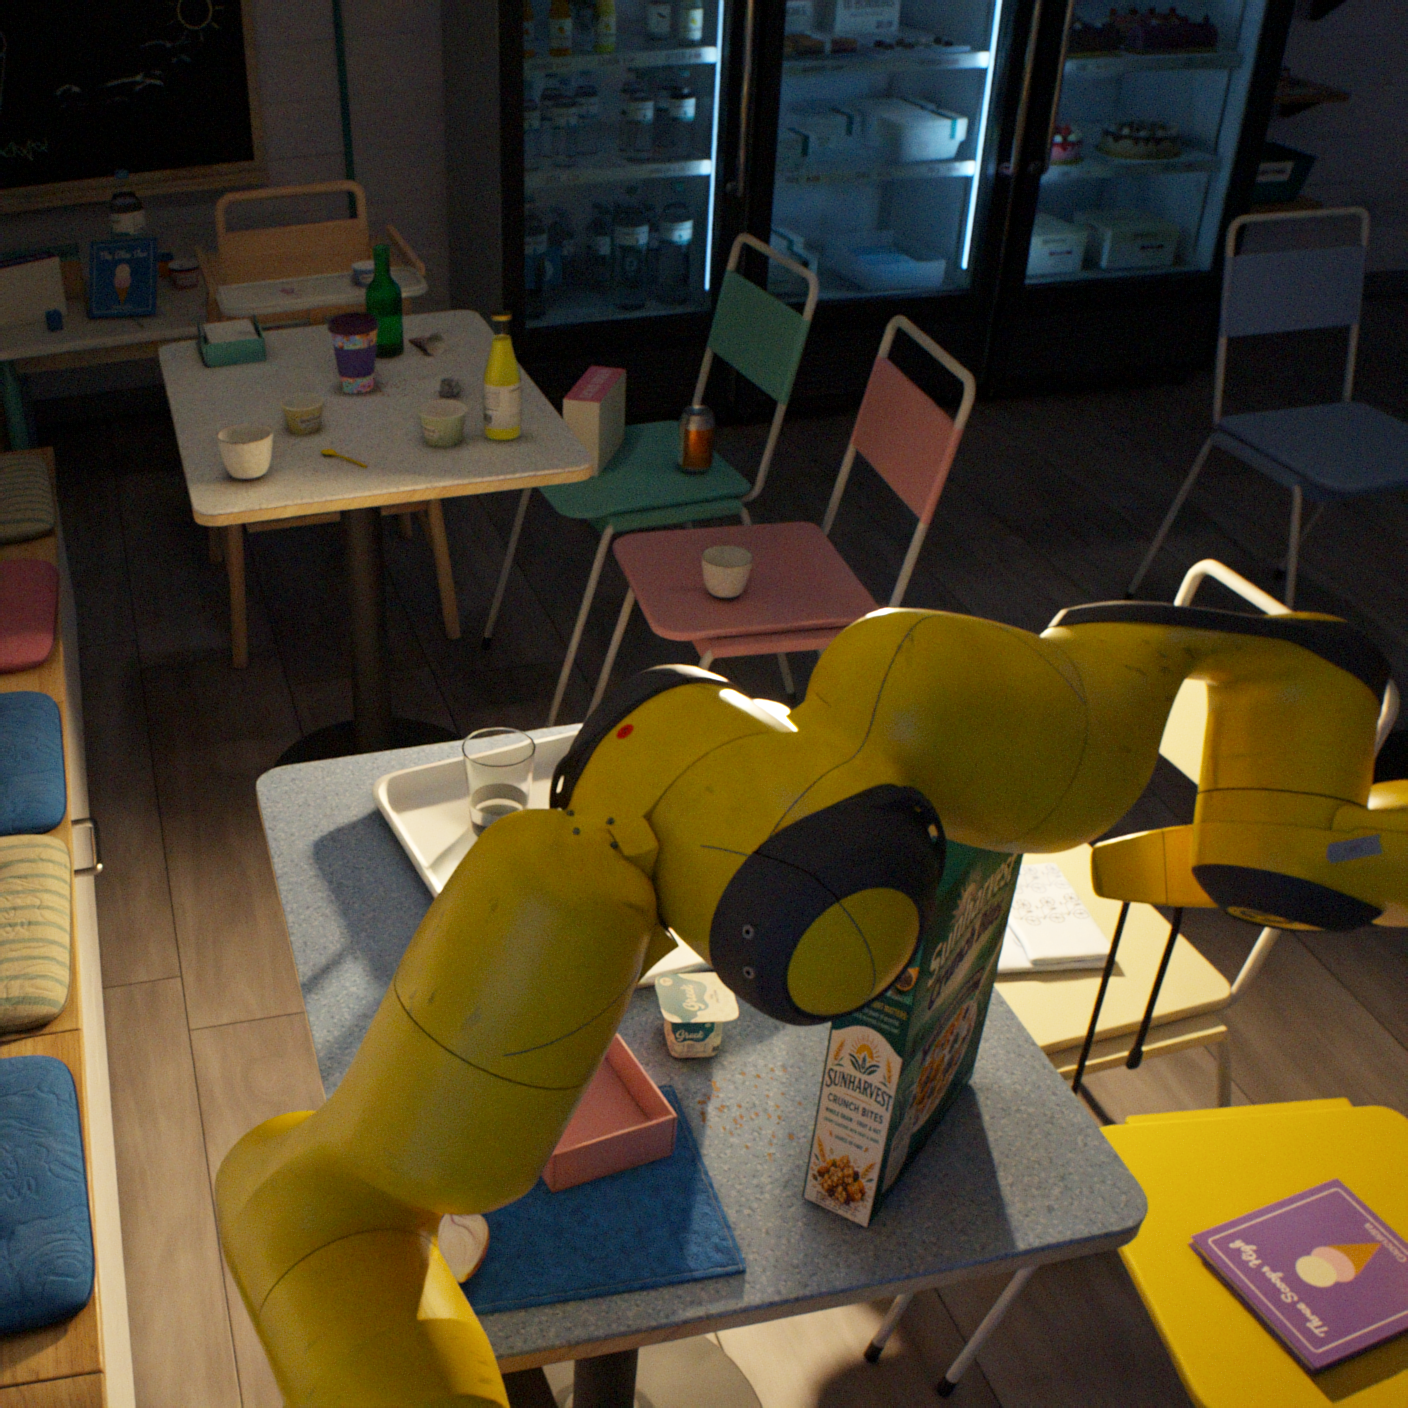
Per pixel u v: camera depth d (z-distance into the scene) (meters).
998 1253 1.166
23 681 2.546
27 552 2.934
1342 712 0.878
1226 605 3.468
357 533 2.750
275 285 3.074
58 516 3.381
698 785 0.736
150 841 2.970
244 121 4.270
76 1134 1.709
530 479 2.351
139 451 4.502
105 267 3.857
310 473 2.387
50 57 4.088
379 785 1.666
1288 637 0.870
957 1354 1.978
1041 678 0.744
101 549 3.994
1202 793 0.931
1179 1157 1.594
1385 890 0.878
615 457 3.084
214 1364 2.041
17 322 3.870
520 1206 1.229
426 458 2.407
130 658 3.532
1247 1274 1.457
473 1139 0.760
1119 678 0.780
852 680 0.744
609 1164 1.239
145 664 3.506
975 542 3.767
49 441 4.613
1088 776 0.761
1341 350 4.742
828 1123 1.164
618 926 0.724
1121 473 4.054
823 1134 1.173
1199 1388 1.378
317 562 3.857
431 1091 0.757
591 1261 1.182
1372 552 3.646
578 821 0.747
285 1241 0.852
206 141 4.284
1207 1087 2.311
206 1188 2.282
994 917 1.165
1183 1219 1.531
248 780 3.113
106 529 4.089
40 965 1.912
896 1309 1.928
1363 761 0.884
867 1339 2.007
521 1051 0.738
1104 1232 1.174
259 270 3.368
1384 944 2.537
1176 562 3.643
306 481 2.363
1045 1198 1.204
